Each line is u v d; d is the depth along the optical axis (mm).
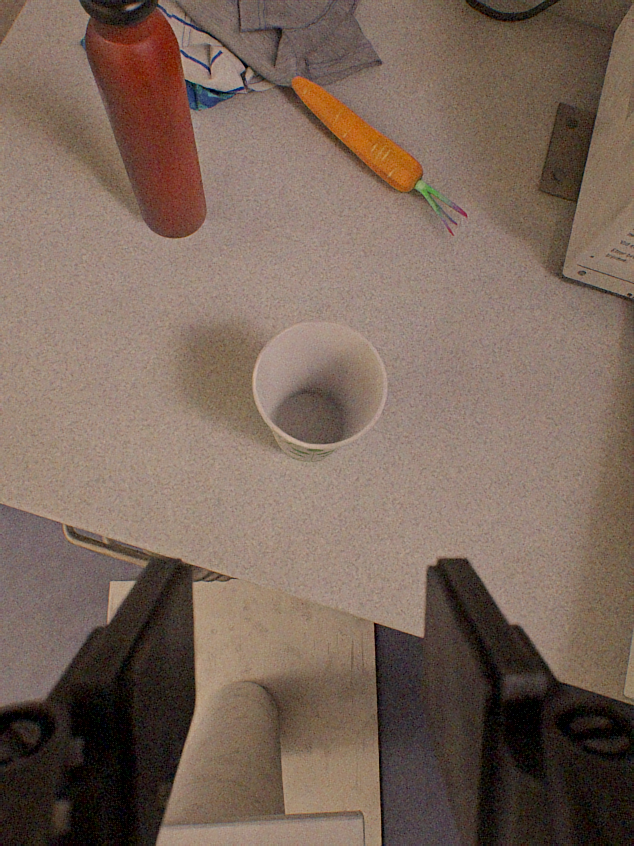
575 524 458
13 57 517
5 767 60
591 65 577
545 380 487
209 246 489
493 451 467
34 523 1181
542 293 508
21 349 452
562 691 83
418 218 515
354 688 1147
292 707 1128
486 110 551
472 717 79
